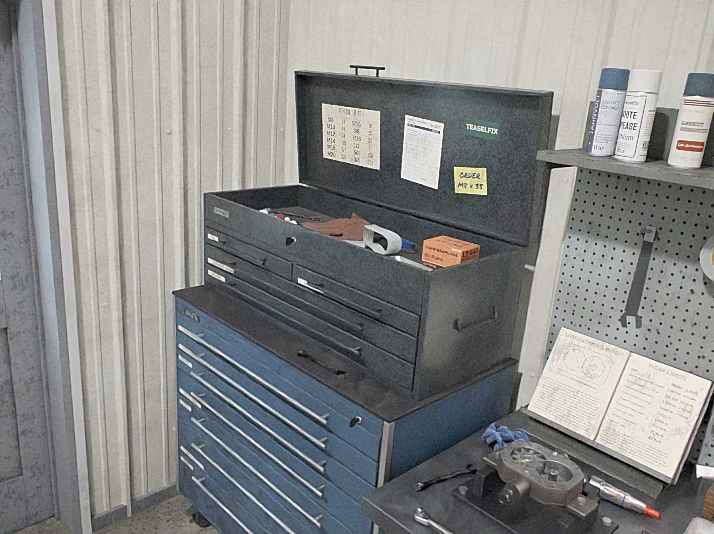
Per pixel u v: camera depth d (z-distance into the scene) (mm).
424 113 1993
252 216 2016
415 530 1304
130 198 2227
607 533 1318
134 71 2118
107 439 2423
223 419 2055
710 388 1485
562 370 1693
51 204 2030
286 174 2645
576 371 1669
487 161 1866
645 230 1528
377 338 1678
